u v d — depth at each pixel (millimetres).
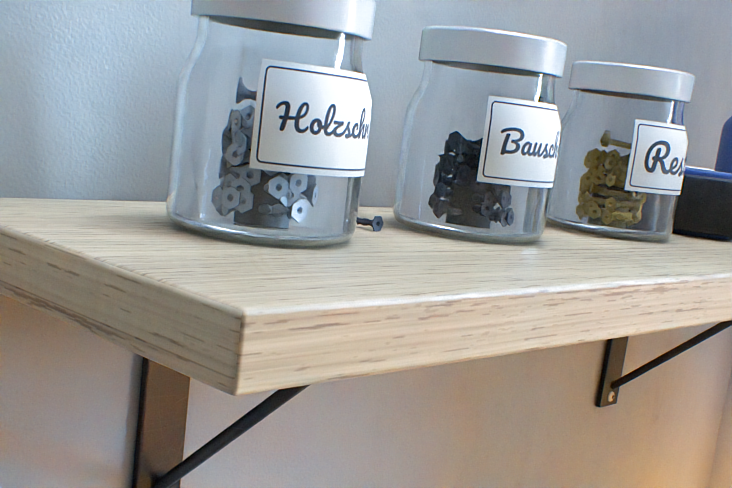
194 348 246
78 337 412
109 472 438
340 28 328
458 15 536
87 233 314
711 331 687
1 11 359
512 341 318
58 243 290
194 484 475
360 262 326
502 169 413
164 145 421
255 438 498
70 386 414
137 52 402
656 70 493
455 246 398
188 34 417
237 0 321
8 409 396
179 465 439
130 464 446
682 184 571
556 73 422
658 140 499
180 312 249
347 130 336
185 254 298
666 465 857
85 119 392
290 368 249
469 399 624
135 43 401
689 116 747
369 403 555
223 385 239
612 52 652
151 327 258
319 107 327
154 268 270
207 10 328
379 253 352
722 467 922
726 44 764
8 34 363
